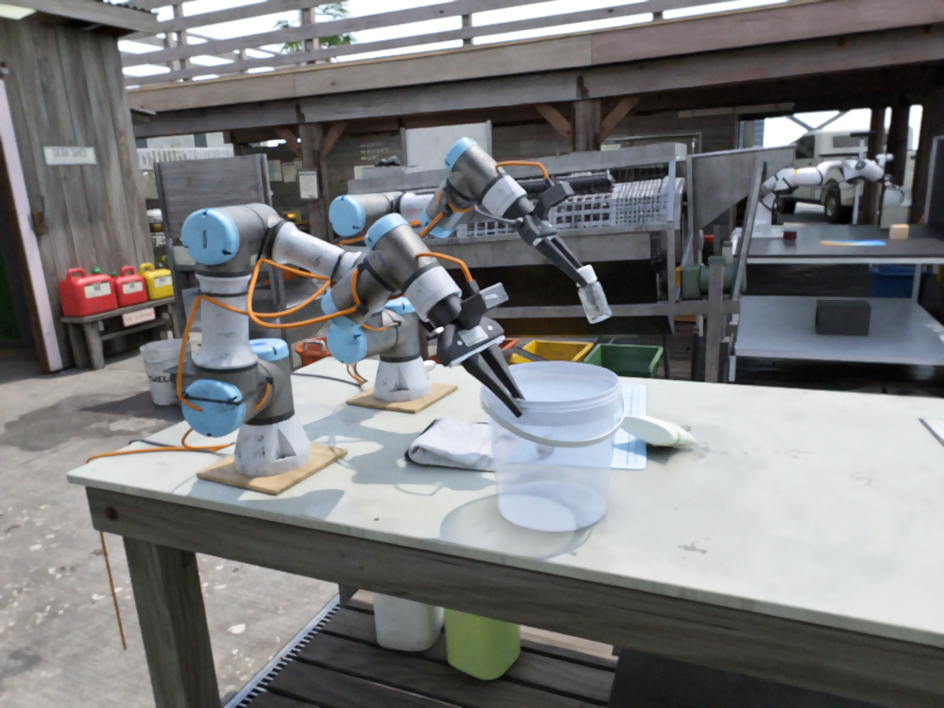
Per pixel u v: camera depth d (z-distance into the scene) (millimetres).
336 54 6850
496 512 987
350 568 1003
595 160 3125
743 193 2922
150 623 1294
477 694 1463
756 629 780
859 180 4329
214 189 4309
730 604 777
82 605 2312
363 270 910
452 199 1146
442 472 1129
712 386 1489
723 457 1131
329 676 1539
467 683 1496
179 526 1131
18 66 4938
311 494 1074
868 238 4466
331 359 1879
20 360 5829
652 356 4151
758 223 4854
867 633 734
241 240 948
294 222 10191
